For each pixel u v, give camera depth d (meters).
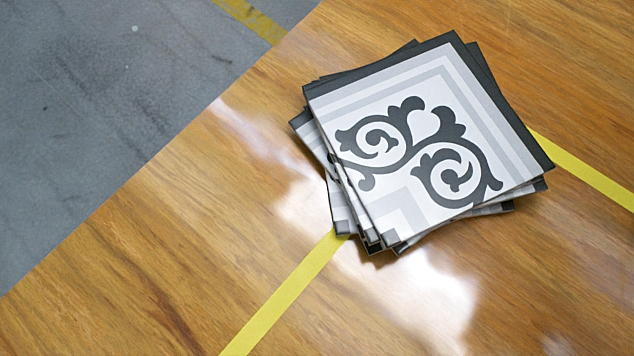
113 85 1.461
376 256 0.499
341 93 0.515
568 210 0.515
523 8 0.628
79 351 0.467
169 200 0.529
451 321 0.471
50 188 1.327
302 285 0.488
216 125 0.566
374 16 0.628
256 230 0.513
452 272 0.491
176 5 1.585
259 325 0.473
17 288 0.493
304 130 0.534
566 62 0.592
